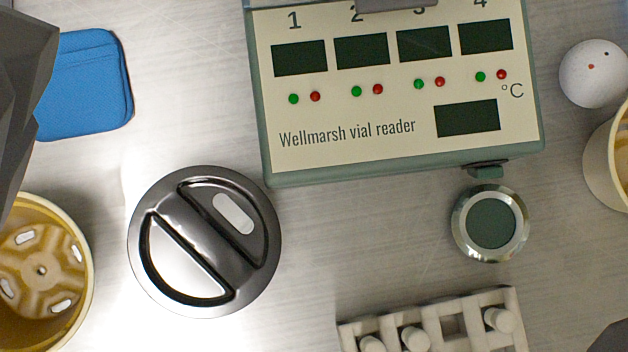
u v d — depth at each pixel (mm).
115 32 544
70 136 525
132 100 542
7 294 531
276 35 476
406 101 479
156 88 543
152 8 546
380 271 545
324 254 544
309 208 545
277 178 473
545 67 558
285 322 540
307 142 474
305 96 475
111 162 539
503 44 483
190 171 494
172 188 493
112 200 538
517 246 537
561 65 538
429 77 480
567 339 549
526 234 538
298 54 476
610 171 471
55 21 542
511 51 484
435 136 478
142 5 546
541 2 561
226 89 546
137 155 540
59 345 449
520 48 484
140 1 546
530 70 484
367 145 476
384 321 517
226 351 537
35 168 536
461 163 492
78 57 522
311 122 475
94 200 537
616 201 512
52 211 456
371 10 449
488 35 483
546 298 550
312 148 474
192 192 502
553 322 549
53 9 542
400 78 479
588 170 541
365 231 546
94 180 538
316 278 542
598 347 74
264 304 540
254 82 476
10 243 532
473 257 536
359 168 476
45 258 530
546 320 549
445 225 549
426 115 479
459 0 483
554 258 552
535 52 559
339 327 516
